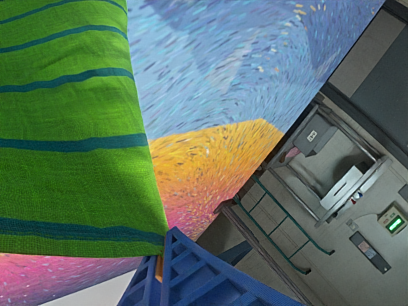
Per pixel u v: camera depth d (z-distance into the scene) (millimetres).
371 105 2592
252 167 1017
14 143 103
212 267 62
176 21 389
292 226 3072
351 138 2250
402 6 2252
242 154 877
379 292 2518
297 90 799
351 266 2693
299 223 3023
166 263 78
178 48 429
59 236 79
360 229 2639
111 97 142
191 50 448
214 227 2966
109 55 165
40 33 167
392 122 2483
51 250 73
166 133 566
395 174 2428
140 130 139
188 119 578
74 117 127
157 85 459
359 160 2628
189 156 686
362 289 2621
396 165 2420
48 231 78
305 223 2983
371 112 2597
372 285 2561
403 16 2258
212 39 458
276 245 2951
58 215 85
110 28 187
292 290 939
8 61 146
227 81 567
